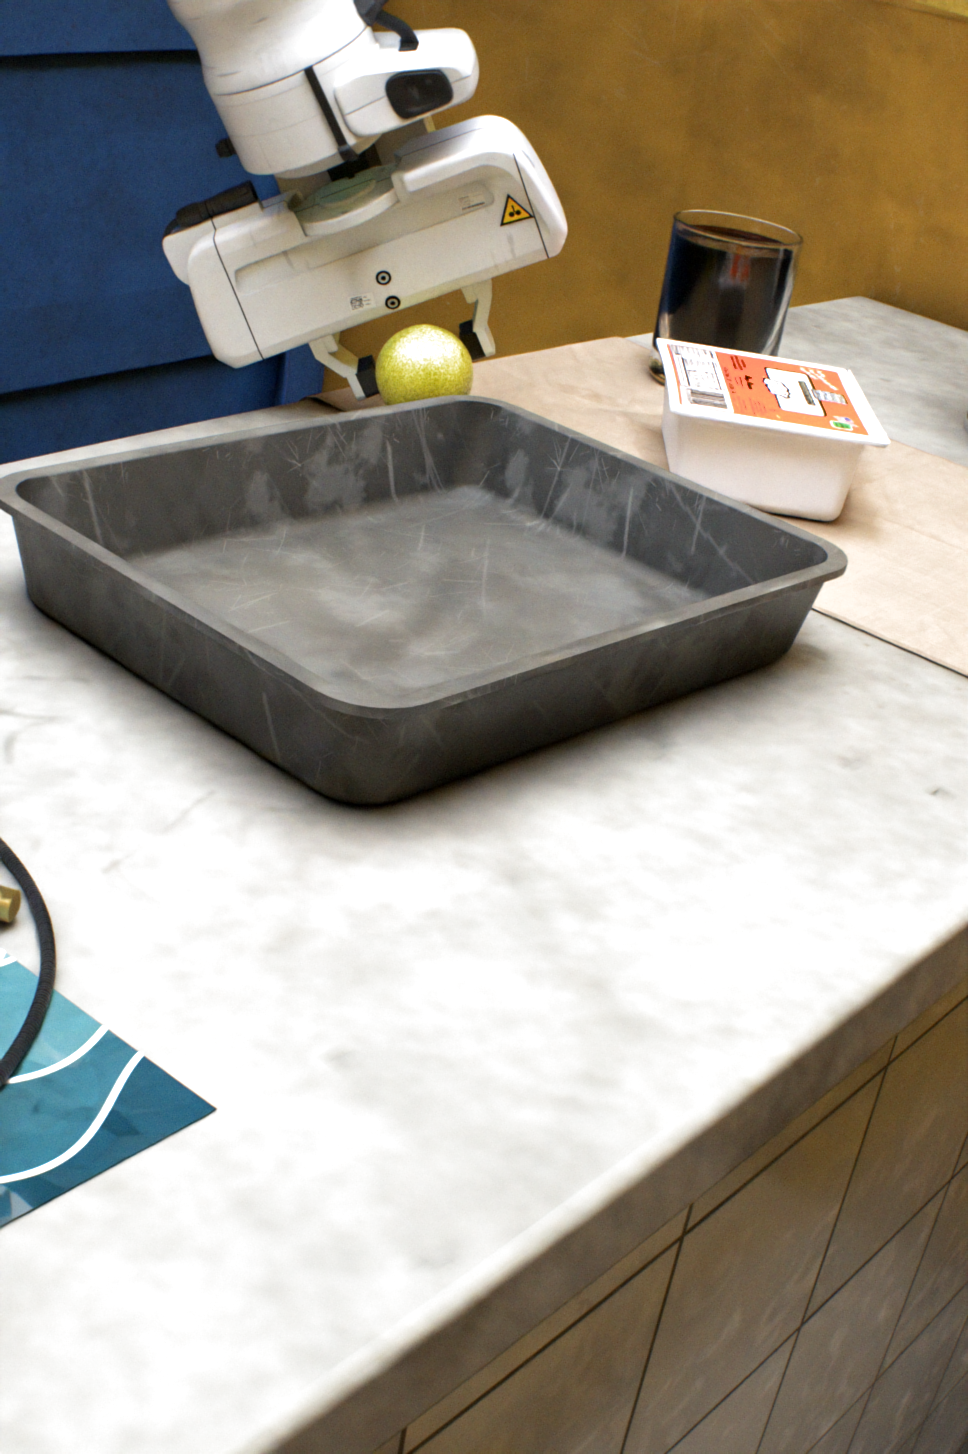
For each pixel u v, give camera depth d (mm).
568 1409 629
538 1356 586
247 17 857
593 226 1686
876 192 1498
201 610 660
